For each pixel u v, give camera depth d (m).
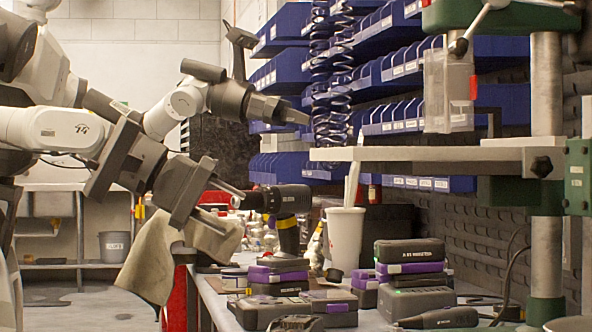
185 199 1.482
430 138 2.667
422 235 2.716
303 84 3.731
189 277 4.376
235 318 1.882
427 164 1.304
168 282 2.611
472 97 1.399
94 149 1.464
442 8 1.416
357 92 2.792
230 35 2.004
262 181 3.957
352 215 2.492
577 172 1.173
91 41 9.031
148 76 9.119
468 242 2.338
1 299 1.893
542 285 1.472
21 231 8.930
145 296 2.625
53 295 7.973
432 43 1.991
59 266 8.449
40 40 1.852
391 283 1.885
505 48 1.801
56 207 8.450
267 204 2.092
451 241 2.465
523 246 2.023
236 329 1.760
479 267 2.262
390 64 2.412
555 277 1.470
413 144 2.801
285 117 2.033
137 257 2.606
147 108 9.120
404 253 1.853
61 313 7.043
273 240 2.935
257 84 4.109
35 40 1.791
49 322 6.646
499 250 2.193
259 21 6.338
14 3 9.014
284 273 2.113
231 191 1.496
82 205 8.923
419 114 2.095
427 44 2.099
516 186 1.452
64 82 2.036
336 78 3.037
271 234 2.946
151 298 2.625
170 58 9.153
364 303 1.979
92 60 9.031
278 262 2.103
